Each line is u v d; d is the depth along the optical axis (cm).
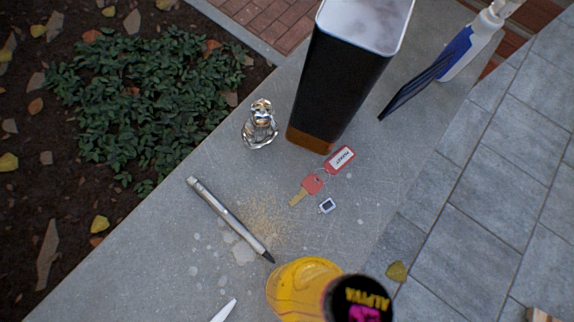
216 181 36.7
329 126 32.7
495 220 105.8
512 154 116.6
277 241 35.0
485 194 109.0
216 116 106.8
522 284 98.9
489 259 100.6
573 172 116.8
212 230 34.7
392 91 44.6
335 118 31.0
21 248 86.1
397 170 40.1
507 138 119.0
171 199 35.4
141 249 33.1
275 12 128.4
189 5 124.5
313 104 30.4
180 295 31.9
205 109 106.9
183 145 101.3
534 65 134.7
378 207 37.9
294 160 38.9
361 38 22.2
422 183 107.7
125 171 96.5
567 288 100.2
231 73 113.9
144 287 31.8
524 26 49.7
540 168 115.7
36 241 87.1
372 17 23.1
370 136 41.4
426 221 102.8
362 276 12.6
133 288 31.7
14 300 81.6
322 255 35.1
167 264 32.8
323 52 23.8
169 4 123.9
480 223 104.8
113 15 117.6
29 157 95.4
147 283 32.0
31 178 93.2
